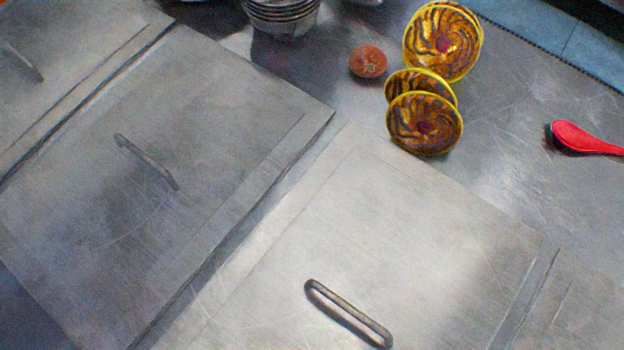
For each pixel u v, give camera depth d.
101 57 0.586
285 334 0.414
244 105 0.540
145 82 0.561
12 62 0.590
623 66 1.729
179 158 0.507
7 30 0.624
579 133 0.515
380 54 0.539
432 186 0.486
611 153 0.508
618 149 0.502
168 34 0.612
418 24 0.477
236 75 0.562
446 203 0.474
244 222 0.477
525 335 0.407
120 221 0.471
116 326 0.419
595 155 0.507
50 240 0.461
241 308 0.426
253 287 0.436
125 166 0.503
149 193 0.486
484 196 0.485
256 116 0.532
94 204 0.481
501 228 0.461
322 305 0.426
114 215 0.474
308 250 0.453
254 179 0.494
